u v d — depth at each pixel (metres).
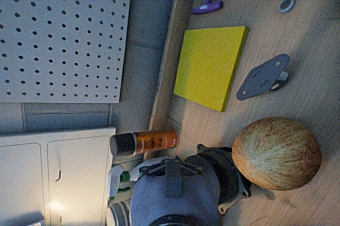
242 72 0.370
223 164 0.335
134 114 0.556
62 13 0.348
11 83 0.348
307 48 0.278
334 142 0.256
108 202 0.651
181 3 0.461
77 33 0.375
